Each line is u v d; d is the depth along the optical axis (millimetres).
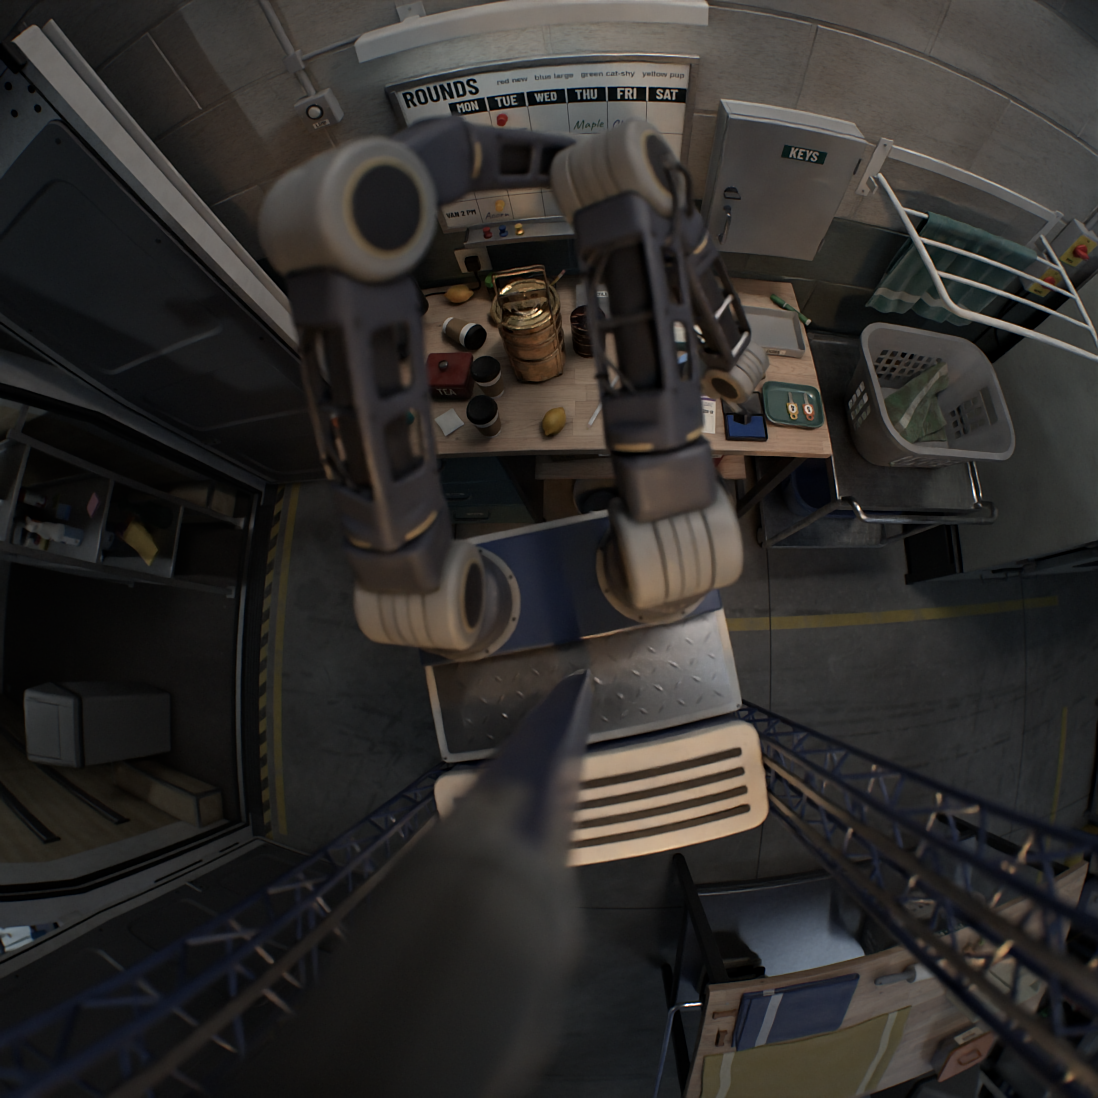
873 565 1661
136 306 692
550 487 1873
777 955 1103
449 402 1015
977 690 1472
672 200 319
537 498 1662
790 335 964
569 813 156
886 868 1127
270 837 1653
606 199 314
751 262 965
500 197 807
